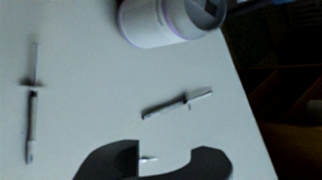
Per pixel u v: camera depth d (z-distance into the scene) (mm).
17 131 329
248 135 540
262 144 563
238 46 1640
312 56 2051
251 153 545
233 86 518
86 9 371
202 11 317
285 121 1024
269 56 1791
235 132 521
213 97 492
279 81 1375
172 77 445
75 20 363
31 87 336
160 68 433
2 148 321
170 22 314
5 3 321
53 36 349
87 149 373
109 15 388
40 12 341
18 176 330
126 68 402
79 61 367
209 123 487
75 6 363
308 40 2022
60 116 354
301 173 1031
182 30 315
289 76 1359
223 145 505
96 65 379
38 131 341
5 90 322
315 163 967
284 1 718
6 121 323
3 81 321
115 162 189
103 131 385
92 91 376
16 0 327
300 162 1009
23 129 332
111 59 390
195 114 470
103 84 384
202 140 479
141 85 416
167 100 440
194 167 180
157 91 430
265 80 1326
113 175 167
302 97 1086
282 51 1862
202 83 478
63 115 356
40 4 341
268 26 1783
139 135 414
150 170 425
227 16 837
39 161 342
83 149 370
